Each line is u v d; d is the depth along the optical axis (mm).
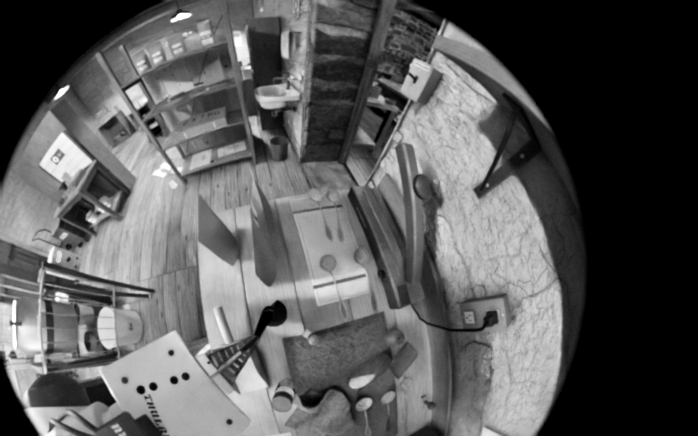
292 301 466
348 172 1722
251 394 396
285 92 966
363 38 328
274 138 1551
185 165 1576
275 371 416
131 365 87
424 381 383
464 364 270
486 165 147
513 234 133
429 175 330
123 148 2259
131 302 1306
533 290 94
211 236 347
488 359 191
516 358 108
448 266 344
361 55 479
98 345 995
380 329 436
